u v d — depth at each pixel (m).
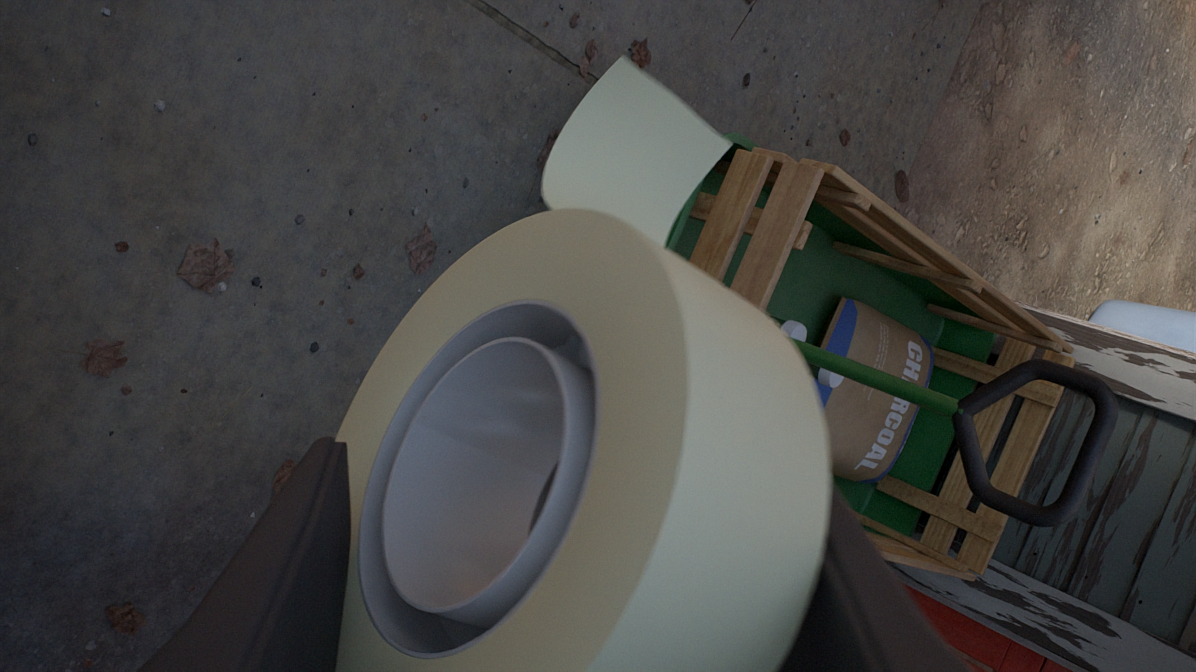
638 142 0.122
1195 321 2.803
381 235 1.396
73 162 1.122
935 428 1.937
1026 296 2.695
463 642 0.109
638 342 0.094
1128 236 3.012
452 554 0.116
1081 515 1.832
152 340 1.234
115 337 1.205
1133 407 1.825
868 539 0.098
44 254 1.130
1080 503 0.917
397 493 0.114
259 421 1.356
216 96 1.202
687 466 0.085
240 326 1.301
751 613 0.090
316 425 1.414
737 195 1.251
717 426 0.088
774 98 1.838
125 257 1.186
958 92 2.215
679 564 0.085
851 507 1.948
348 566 0.112
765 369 0.097
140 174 1.171
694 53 1.679
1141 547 1.764
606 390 0.094
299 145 1.285
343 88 1.301
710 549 0.086
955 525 1.848
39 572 1.224
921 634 0.087
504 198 1.512
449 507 0.118
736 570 0.088
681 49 1.658
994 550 1.903
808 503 0.095
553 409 0.121
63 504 1.220
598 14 1.530
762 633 0.092
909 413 1.812
